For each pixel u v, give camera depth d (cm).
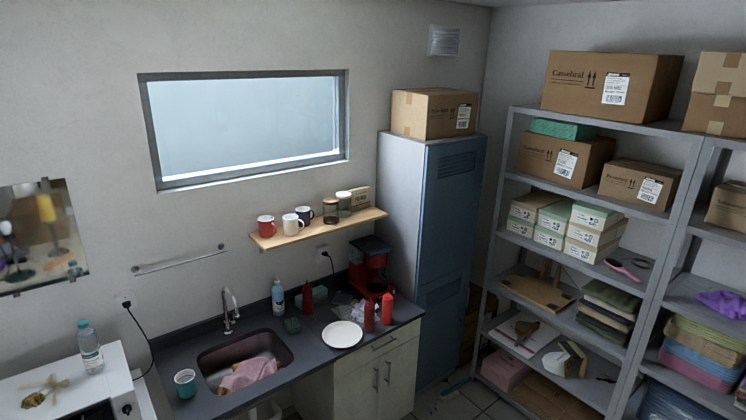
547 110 211.6
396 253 247.3
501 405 275.7
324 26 197.7
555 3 231.4
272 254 218.4
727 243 160.6
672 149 204.1
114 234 166.9
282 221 216.1
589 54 189.9
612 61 182.9
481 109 291.1
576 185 211.9
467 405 275.0
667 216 179.4
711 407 176.2
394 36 225.5
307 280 239.0
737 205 164.1
